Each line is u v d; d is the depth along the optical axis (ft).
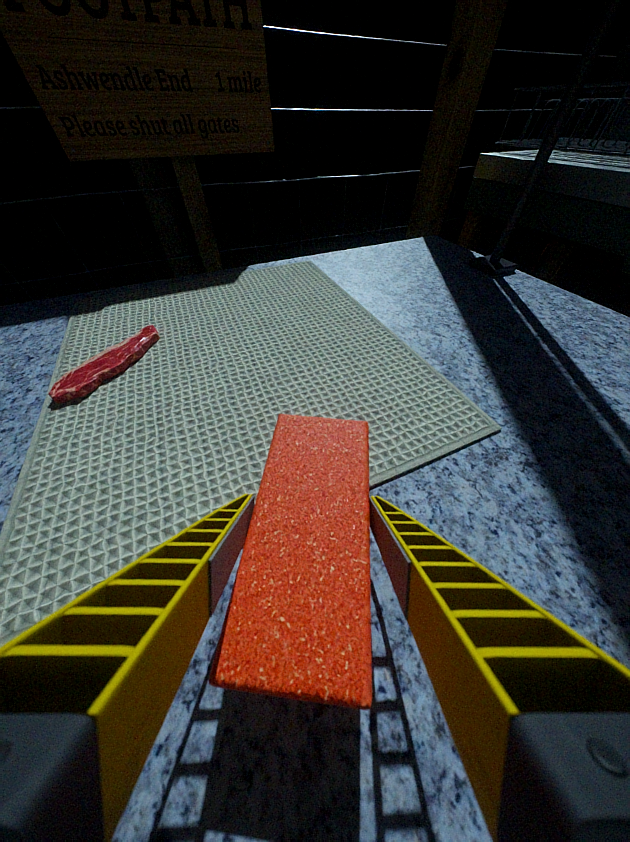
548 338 1.143
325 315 1.256
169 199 2.194
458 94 1.844
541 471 0.724
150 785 0.389
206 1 1.466
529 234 3.406
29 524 0.625
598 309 1.307
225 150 1.900
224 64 1.638
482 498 0.674
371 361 1.026
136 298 1.371
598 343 1.118
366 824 0.367
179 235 2.370
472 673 0.194
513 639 0.237
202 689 0.453
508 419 0.845
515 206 1.401
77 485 0.690
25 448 0.776
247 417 0.841
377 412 0.854
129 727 0.181
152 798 0.381
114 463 0.732
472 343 1.119
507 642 0.237
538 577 0.560
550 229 1.982
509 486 0.695
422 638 0.281
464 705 0.203
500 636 0.236
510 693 0.199
